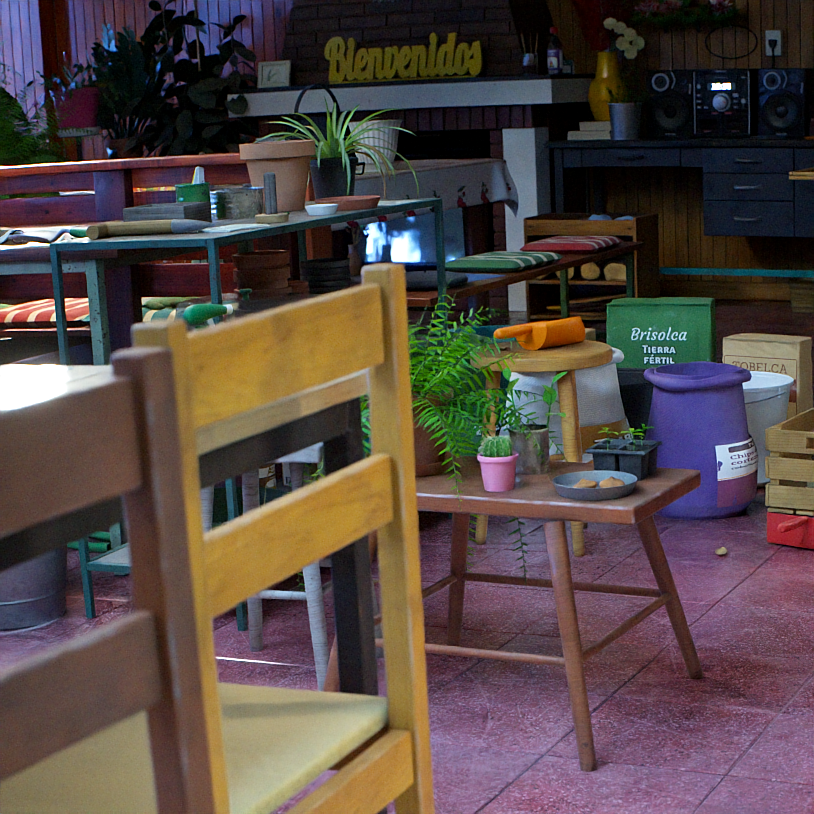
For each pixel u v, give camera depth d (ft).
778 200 25.884
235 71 28.705
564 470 10.187
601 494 9.439
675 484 9.799
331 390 5.887
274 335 4.899
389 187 19.570
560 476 9.727
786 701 10.470
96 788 5.384
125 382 3.866
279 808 9.165
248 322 4.764
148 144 29.289
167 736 4.186
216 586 4.756
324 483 5.285
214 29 30.102
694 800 9.116
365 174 19.712
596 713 10.363
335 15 27.650
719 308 27.486
